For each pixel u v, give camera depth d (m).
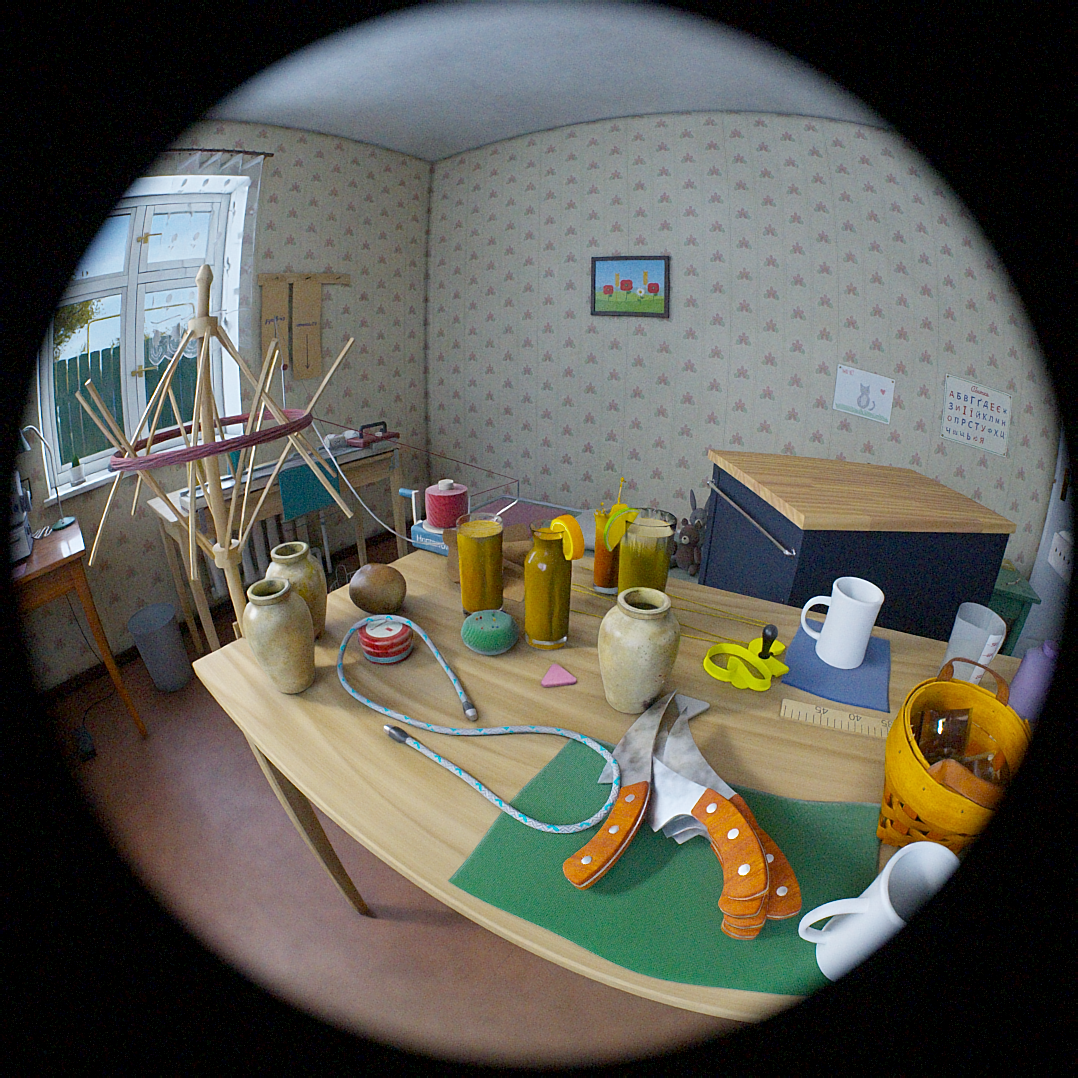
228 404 2.024
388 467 2.157
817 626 0.664
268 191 1.645
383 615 0.604
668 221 1.955
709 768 0.375
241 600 0.591
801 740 0.446
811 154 1.434
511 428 2.811
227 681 0.511
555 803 0.394
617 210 2.060
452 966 0.712
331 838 1.022
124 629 1.524
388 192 2.291
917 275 1.394
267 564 2.125
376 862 0.976
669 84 1.392
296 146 1.645
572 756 0.452
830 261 1.620
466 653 0.622
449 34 1.025
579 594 0.780
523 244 2.389
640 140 1.838
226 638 1.855
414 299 2.759
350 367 2.486
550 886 0.307
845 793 0.360
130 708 1.114
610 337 2.327
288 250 1.896
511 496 2.874
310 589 0.583
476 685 0.560
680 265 2.012
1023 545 1.393
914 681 0.504
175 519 1.254
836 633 0.559
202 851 0.841
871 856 0.277
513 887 0.305
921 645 0.581
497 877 0.314
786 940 0.225
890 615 0.848
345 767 0.416
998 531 0.765
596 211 2.116
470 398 2.901
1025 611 1.135
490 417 2.865
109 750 1.039
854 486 0.971
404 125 1.853
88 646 1.334
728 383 2.091
